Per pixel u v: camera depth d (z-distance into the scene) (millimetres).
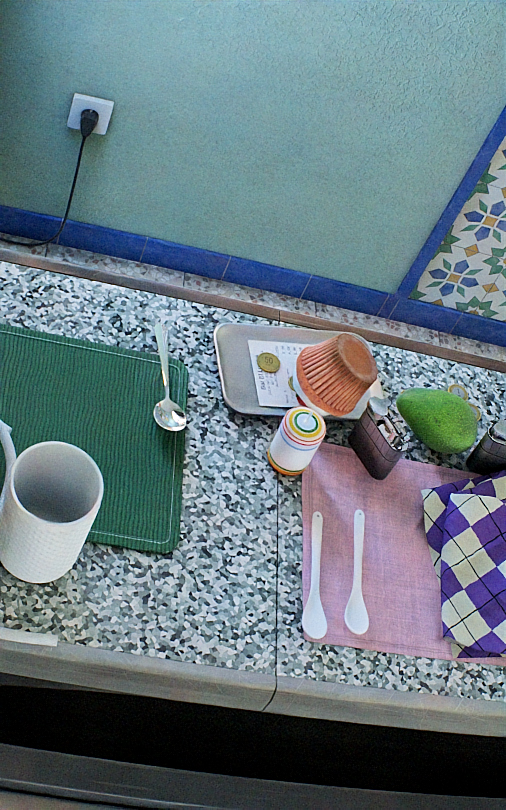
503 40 2083
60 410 992
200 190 2431
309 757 1307
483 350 2787
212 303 1129
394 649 954
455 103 2217
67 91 2214
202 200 2455
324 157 2348
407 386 1144
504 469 1091
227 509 989
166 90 2212
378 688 927
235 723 1217
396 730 1231
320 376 1032
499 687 963
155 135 2308
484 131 2273
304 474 1037
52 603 884
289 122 2273
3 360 1005
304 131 2292
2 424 929
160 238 2552
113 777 1029
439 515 1049
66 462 846
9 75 2179
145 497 966
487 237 2522
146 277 2582
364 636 953
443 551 1022
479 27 2061
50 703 1187
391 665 945
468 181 2371
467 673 962
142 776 1038
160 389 1040
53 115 2264
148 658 881
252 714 1194
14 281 1068
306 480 1034
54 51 2132
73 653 864
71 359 1029
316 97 2219
